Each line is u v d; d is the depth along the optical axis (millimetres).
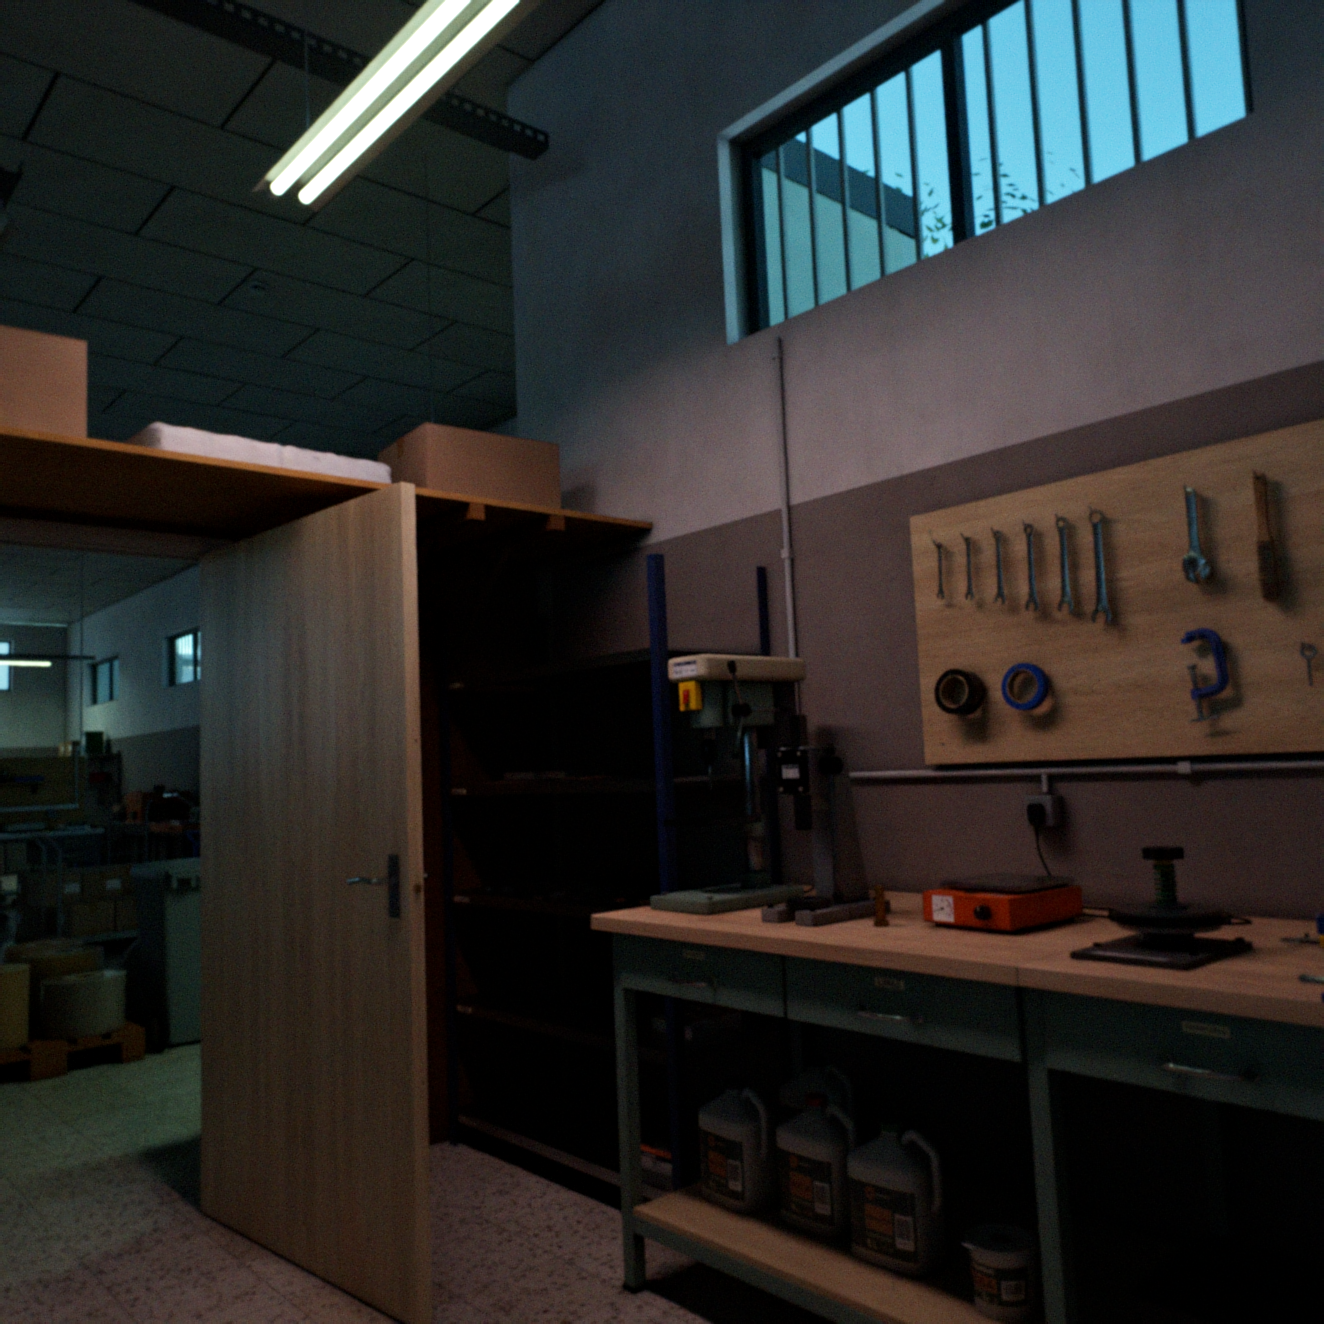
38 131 4789
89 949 5597
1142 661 2491
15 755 18310
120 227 5629
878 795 3074
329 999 2870
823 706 3231
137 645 16018
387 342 7242
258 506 3295
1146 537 2493
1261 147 2371
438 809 3983
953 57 3092
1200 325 2454
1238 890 2361
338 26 4200
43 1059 4966
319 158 2866
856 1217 2392
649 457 3852
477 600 4176
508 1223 3150
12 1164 3847
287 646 3092
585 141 4183
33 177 5144
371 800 2769
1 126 4744
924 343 3003
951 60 3096
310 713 2992
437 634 4049
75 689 18458
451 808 3969
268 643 3169
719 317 3608
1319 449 2235
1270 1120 2303
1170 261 2509
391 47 2406
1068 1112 2633
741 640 3490
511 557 4238
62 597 16241
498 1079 4039
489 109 3849
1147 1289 1931
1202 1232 2398
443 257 6087
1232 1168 2356
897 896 2912
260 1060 3109
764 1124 2668
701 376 3664
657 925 2612
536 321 4394
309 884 2962
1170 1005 1714
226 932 3281
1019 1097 2729
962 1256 2378
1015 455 2786
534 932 4201
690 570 3677
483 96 4663
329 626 2940
